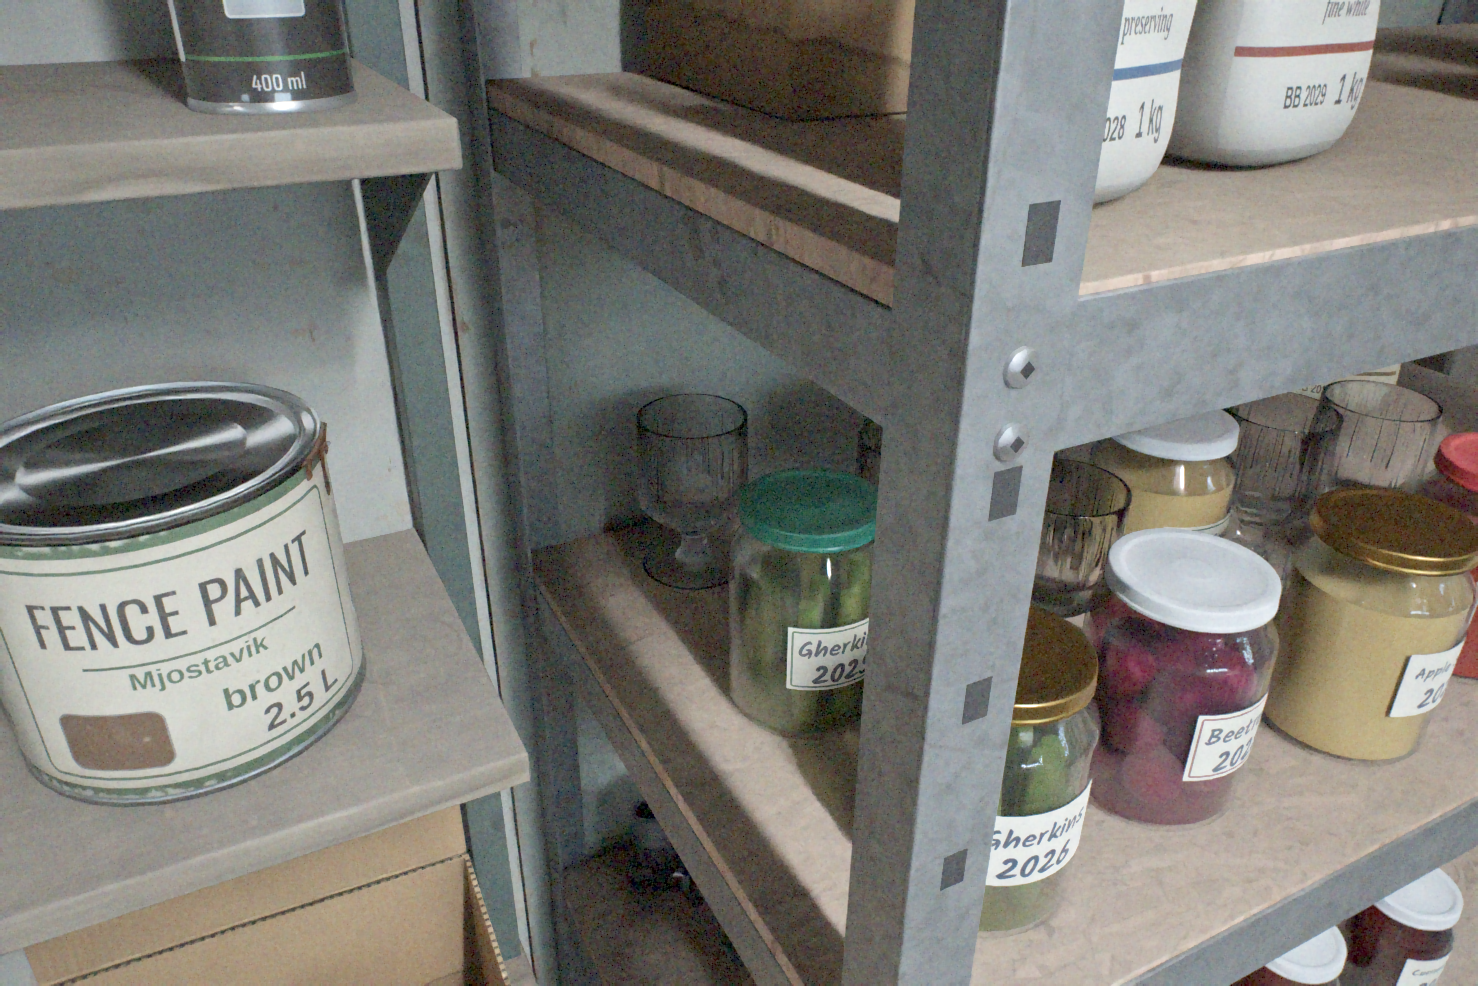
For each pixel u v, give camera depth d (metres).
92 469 0.529
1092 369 0.310
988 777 0.366
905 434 0.315
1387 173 0.430
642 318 0.798
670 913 0.943
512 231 0.720
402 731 0.583
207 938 0.793
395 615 0.680
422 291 0.682
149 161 0.378
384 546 0.754
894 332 0.309
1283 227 0.353
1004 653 0.342
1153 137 0.362
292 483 0.524
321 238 0.672
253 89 0.417
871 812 0.386
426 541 0.757
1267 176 0.424
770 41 0.528
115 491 0.508
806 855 0.559
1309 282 0.339
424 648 0.649
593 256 0.760
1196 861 0.556
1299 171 0.432
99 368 0.646
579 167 0.527
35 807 0.532
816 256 0.347
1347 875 0.559
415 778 0.551
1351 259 0.344
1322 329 0.353
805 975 0.495
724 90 0.584
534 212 0.727
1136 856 0.559
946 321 0.287
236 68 0.413
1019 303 0.282
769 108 0.543
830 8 0.512
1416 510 0.604
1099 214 0.368
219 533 0.493
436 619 0.676
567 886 0.969
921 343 0.299
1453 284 0.376
